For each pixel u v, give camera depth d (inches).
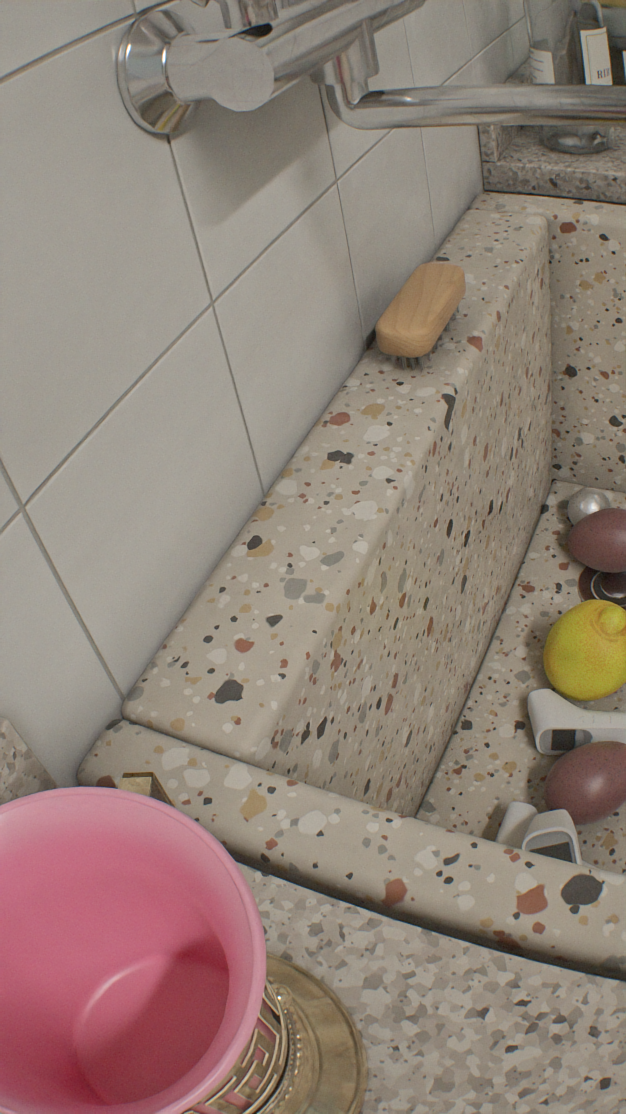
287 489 19.60
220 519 18.44
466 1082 9.36
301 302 19.73
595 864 23.40
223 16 11.99
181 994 9.03
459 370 21.75
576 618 26.05
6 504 12.77
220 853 7.01
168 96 13.18
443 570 23.17
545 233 27.33
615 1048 9.16
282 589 17.45
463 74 26.58
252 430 18.90
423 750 25.15
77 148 12.40
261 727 15.28
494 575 28.80
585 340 30.20
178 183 14.86
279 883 12.14
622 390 30.88
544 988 10.16
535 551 32.69
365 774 20.74
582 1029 9.55
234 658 16.41
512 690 28.48
